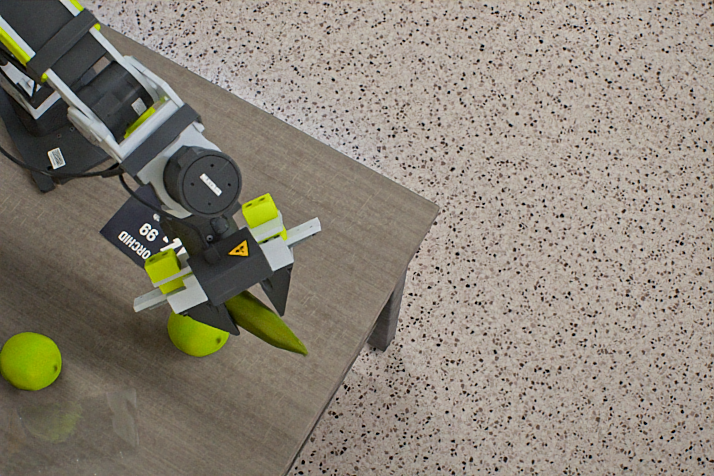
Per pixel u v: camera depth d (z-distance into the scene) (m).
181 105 1.198
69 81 1.200
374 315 1.538
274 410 1.508
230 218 1.286
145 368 1.520
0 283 1.544
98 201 1.571
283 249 1.291
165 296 1.311
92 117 1.196
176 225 1.266
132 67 1.207
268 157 1.586
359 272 1.551
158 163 1.202
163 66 1.616
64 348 1.525
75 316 1.535
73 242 1.558
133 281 1.546
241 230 1.244
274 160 1.585
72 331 1.530
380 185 1.578
